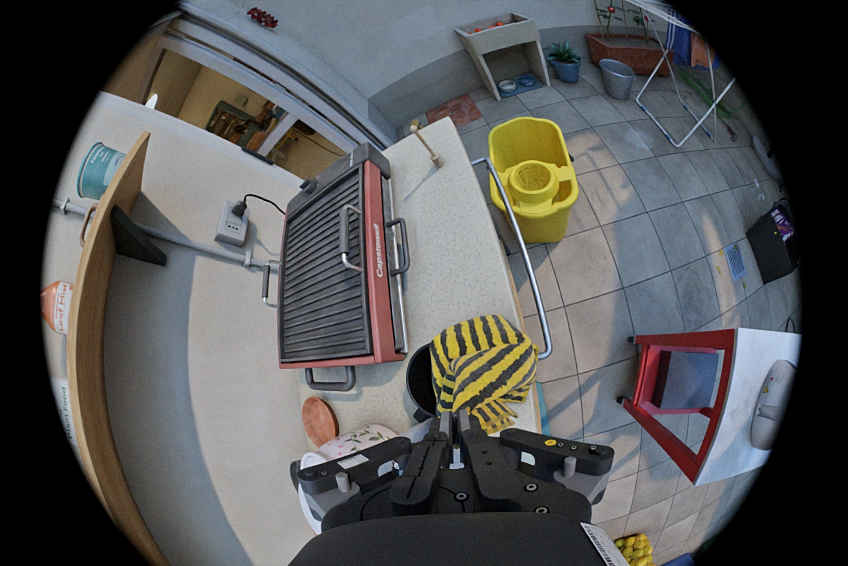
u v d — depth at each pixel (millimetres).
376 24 794
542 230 915
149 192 236
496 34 745
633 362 772
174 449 201
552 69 1114
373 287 324
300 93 963
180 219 332
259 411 430
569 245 1019
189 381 300
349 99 1186
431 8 699
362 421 414
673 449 237
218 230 407
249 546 203
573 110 1034
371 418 405
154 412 194
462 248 370
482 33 751
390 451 93
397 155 483
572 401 898
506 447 92
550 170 673
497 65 1198
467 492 59
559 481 58
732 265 417
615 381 806
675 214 688
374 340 307
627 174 857
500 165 933
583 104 993
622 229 875
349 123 1315
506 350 208
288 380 533
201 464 242
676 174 658
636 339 716
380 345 305
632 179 840
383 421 391
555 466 68
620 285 862
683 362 441
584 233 984
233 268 466
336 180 415
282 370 527
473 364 191
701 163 508
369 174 376
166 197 287
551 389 962
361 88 1334
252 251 526
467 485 64
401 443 101
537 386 976
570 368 935
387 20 774
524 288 1110
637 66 583
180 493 153
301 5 460
